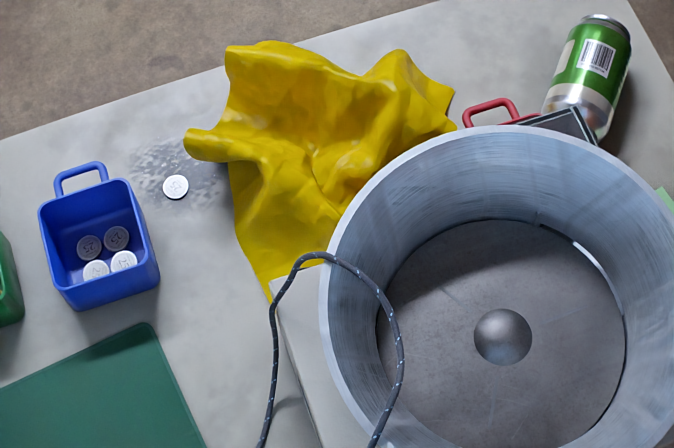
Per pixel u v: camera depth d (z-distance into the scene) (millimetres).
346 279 698
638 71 984
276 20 2095
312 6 2106
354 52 1002
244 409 866
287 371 878
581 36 932
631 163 945
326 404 740
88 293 868
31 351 891
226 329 894
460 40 1004
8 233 938
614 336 740
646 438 634
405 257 770
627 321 737
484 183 743
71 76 2061
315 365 752
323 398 742
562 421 716
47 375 879
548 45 999
